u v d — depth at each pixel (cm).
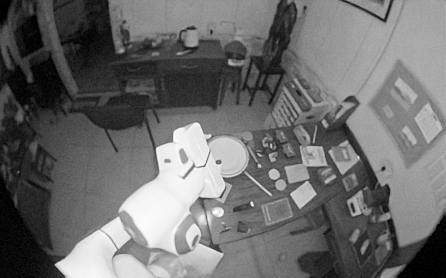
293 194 66.0
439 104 22.8
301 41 155.8
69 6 167.1
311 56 143.8
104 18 333.4
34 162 43.1
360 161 84.5
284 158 82.6
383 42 63.0
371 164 75.4
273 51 174.6
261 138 91.1
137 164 127.0
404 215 27.9
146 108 121.9
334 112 94.8
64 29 165.3
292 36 170.3
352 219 51.0
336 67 113.4
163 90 157.2
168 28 150.4
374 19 65.3
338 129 107.3
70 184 77.6
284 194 66.0
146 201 16.0
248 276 63.9
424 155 30.4
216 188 33.6
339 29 102.1
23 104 65.1
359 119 92.4
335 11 100.8
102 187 95.3
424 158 29.8
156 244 12.8
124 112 85.7
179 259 37.4
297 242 90.4
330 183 69.0
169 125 170.9
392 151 58.7
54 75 101.3
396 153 54.9
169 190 19.9
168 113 183.4
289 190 67.9
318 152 88.1
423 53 32.3
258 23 171.9
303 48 154.4
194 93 172.5
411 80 45.1
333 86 119.1
